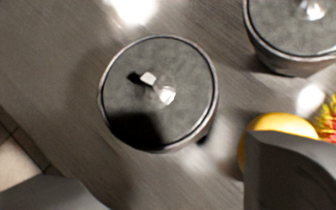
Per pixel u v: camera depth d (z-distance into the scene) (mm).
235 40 369
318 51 267
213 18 380
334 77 341
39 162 1356
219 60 366
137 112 278
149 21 393
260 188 141
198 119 269
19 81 403
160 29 388
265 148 133
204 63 279
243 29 370
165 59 285
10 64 411
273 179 132
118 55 298
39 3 426
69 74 394
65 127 378
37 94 394
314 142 130
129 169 354
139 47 294
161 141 270
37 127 384
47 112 386
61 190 110
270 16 279
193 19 384
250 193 157
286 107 342
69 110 382
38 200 106
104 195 352
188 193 338
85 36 402
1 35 424
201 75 277
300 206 121
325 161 110
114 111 284
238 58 363
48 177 125
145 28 391
